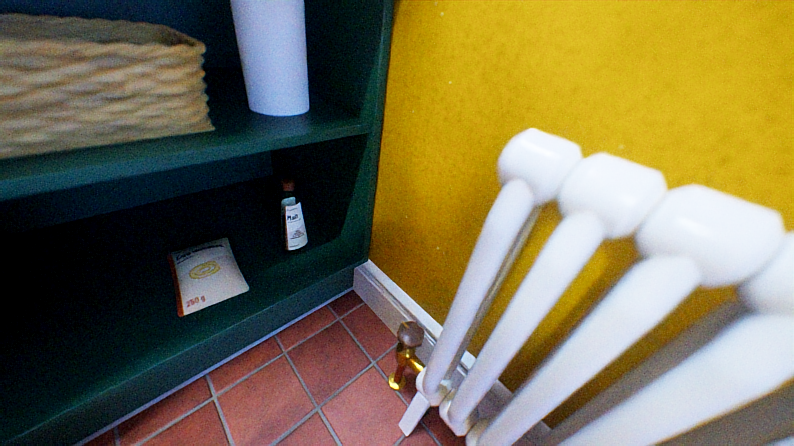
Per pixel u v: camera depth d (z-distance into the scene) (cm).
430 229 53.9
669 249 19.0
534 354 45.5
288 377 64.0
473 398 39.6
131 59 31.3
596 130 29.7
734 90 22.3
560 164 22.9
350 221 71.6
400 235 61.7
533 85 32.7
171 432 53.8
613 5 25.7
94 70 30.0
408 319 67.9
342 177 67.2
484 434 41.6
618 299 21.7
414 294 65.3
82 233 69.0
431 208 51.8
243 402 59.1
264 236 75.8
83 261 62.5
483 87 37.1
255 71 46.0
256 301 59.5
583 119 30.2
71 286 57.3
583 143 30.9
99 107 31.8
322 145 69.2
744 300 18.0
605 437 26.2
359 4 45.1
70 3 55.0
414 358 56.3
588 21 27.3
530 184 24.5
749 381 17.4
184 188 85.6
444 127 43.8
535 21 30.5
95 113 32.1
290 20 43.3
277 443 54.5
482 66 36.3
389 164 56.5
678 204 18.7
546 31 30.1
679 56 23.8
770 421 21.1
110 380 44.9
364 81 50.3
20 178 27.3
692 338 23.2
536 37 30.9
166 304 56.6
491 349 33.5
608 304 22.7
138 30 46.4
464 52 37.4
